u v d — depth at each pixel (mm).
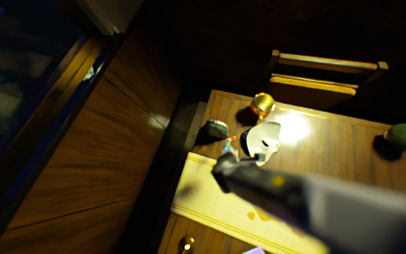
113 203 945
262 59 1077
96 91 652
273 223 509
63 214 644
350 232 107
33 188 517
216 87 1597
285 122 629
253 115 609
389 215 98
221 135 585
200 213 548
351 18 695
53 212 602
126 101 837
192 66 1409
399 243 91
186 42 1152
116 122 804
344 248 106
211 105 705
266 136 603
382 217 100
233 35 969
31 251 559
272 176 190
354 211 110
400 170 515
